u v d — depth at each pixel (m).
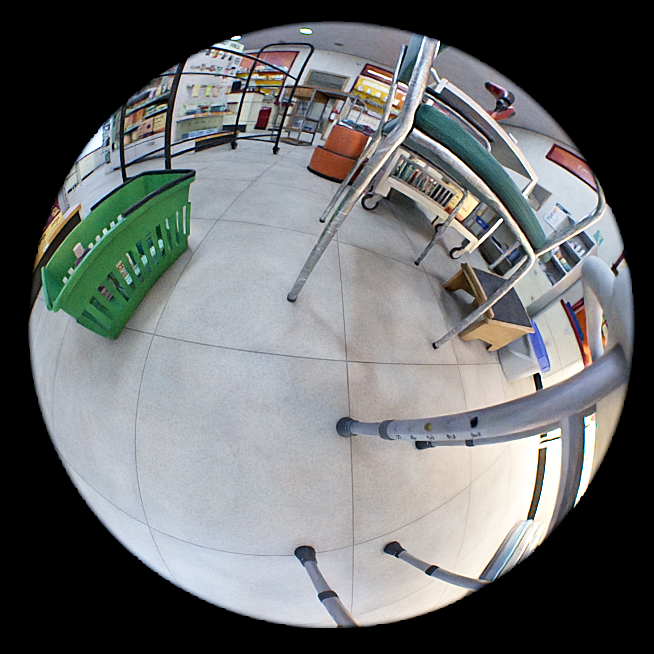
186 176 0.210
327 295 0.473
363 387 0.382
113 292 0.172
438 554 0.156
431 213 1.674
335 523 0.211
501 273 1.765
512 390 0.640
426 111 0.086
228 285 0.386
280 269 0.463
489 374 0.596
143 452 0.151
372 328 0.472
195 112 0.454
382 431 0.197
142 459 0.141
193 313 0.324
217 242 0.435
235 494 0.193
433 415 0.405
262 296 0.405
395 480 0.291
